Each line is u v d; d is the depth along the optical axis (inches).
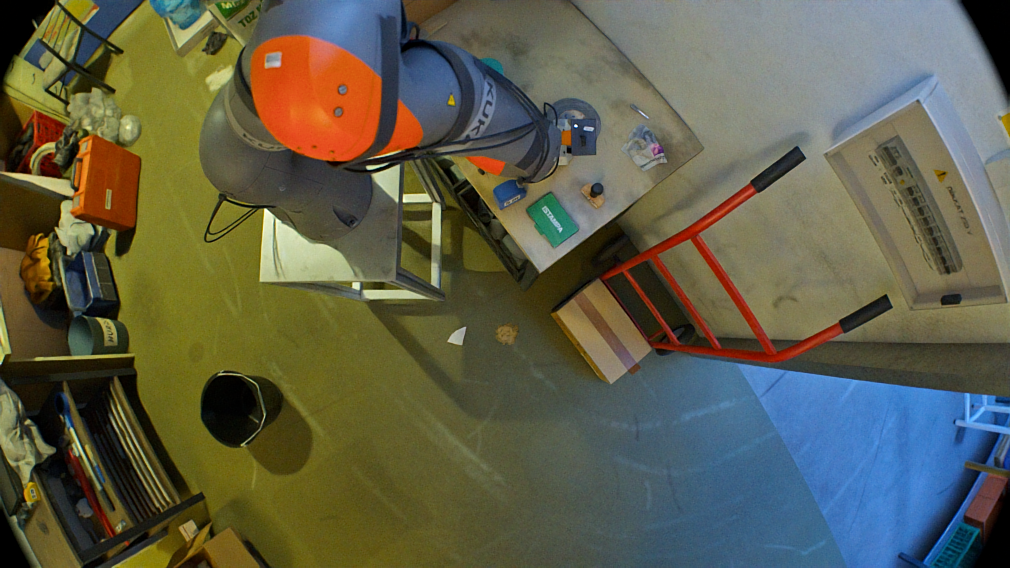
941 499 64.88
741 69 26.80
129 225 69.21
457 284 70.04
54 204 62.88
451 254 70.43
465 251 70.45
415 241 70.65
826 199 27.13
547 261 36.48
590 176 37.04
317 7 10.10
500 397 68.57
